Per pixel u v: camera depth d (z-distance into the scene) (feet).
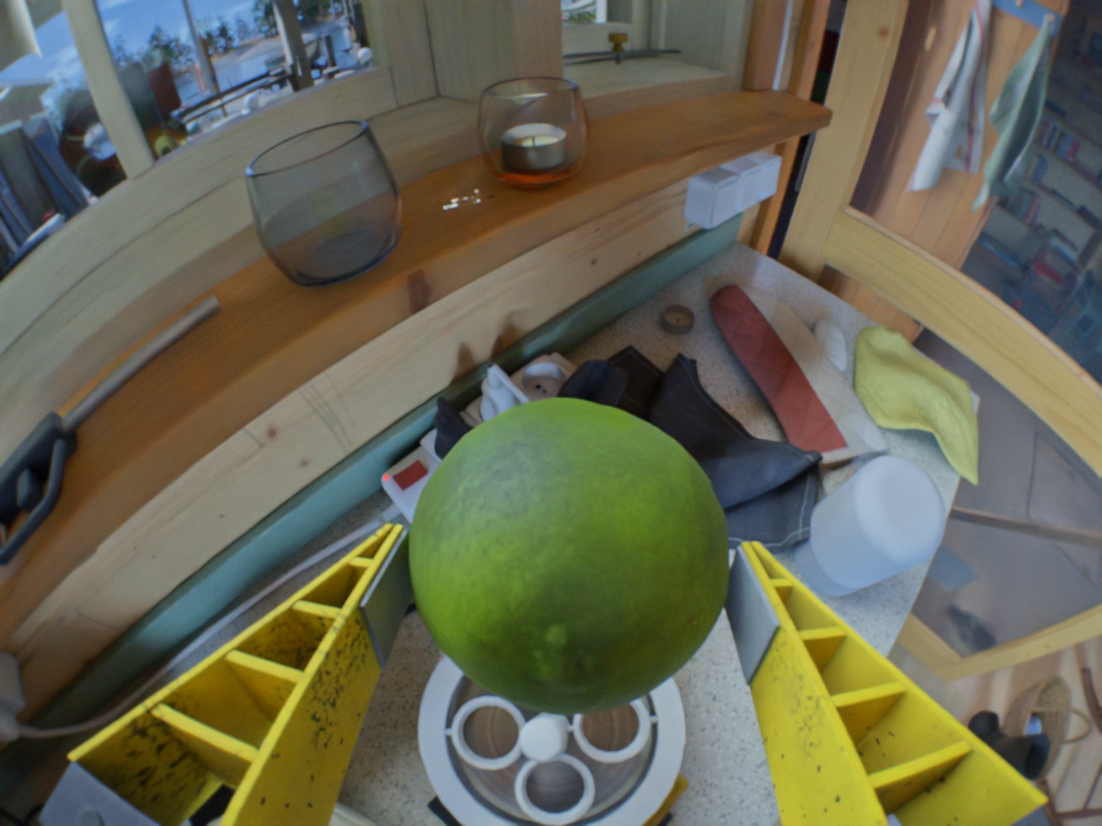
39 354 0.481
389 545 0.273
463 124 0.857
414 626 1.034
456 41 0.865
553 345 1.493
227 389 0.491
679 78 1.177
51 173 9.514
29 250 3.193
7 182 7.994
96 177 2.271
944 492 1.195
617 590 0.208
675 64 1.360
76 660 0.667
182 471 0.488
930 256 1.649
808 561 1.033
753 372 1.465
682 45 1.360
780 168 1.927
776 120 1.125
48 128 9.521
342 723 0.186
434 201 0.749
